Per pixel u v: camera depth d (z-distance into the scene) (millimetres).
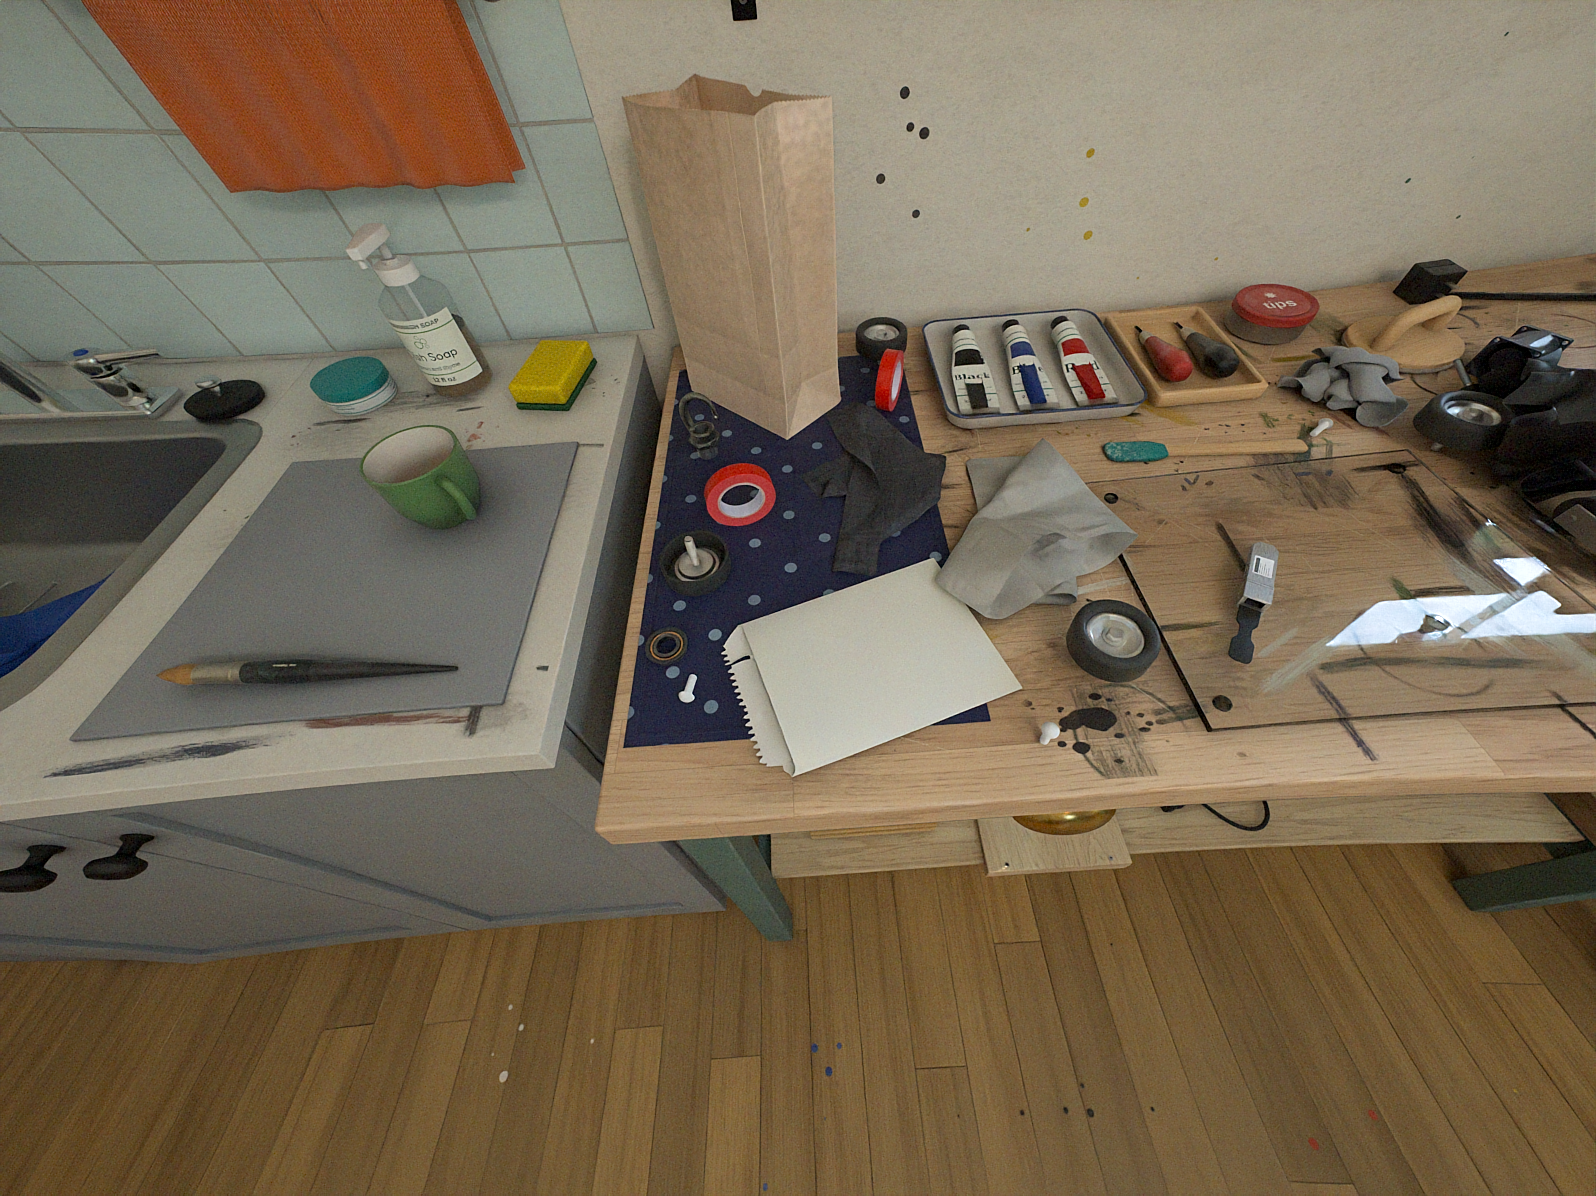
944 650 480
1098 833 954
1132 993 1031
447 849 699
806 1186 915
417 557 546
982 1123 944
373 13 502
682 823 414
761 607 520
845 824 431
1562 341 618
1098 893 1123
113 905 764
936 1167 919
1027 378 670
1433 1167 912
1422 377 656
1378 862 1137
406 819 608
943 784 419
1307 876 1126
